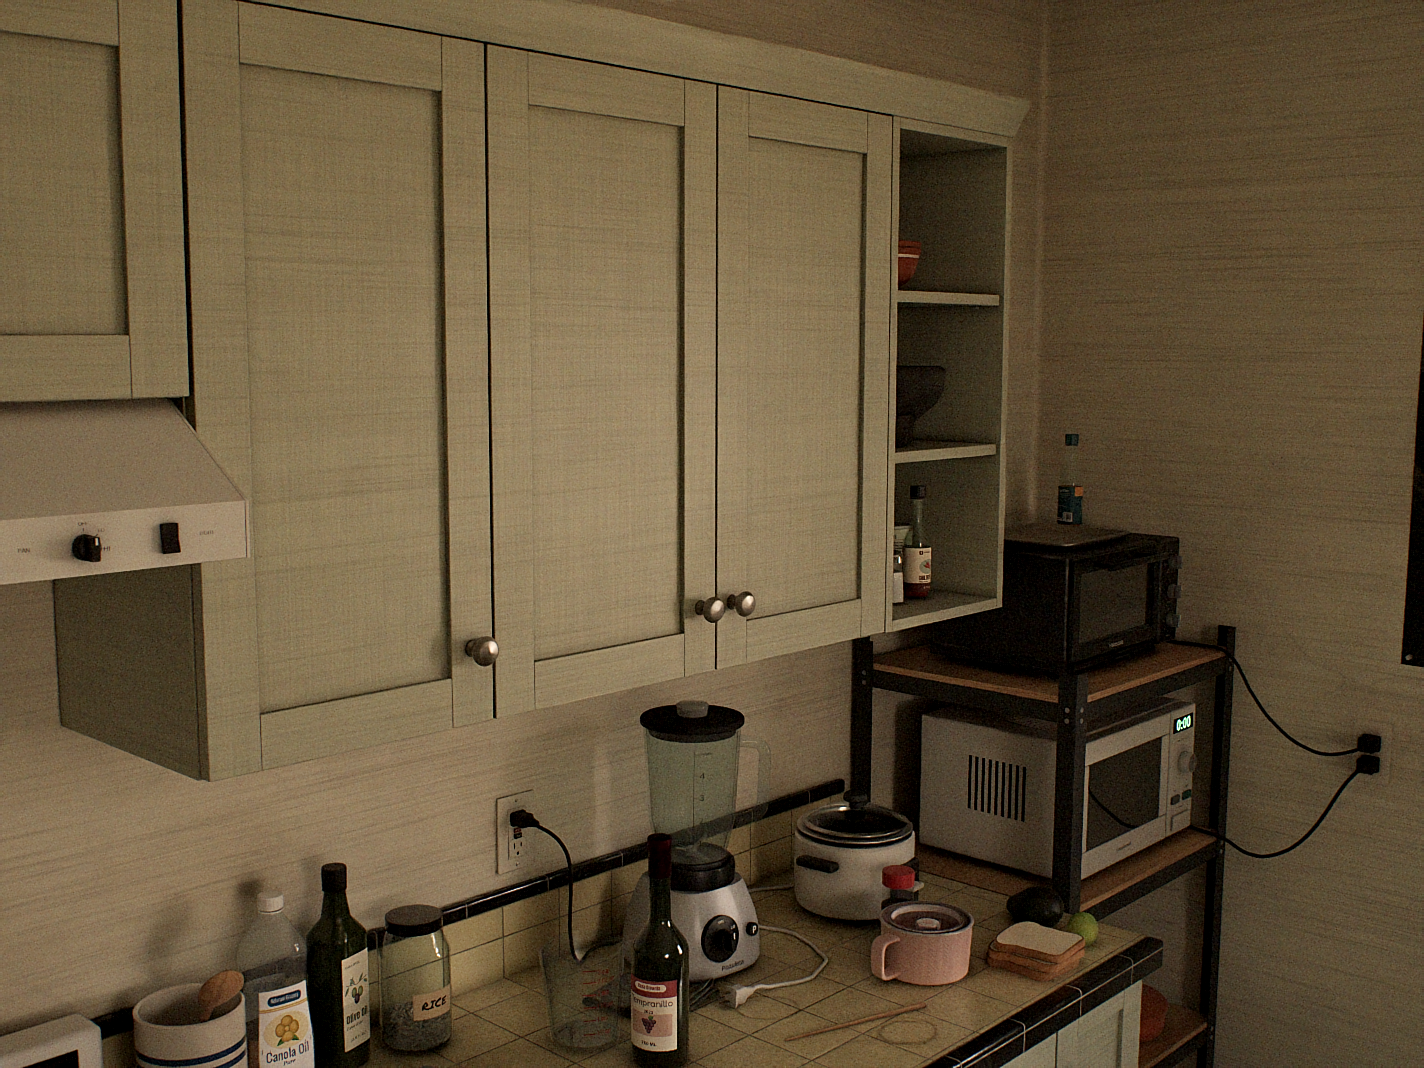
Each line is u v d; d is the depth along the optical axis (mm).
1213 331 2904
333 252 1562
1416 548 2679
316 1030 1934
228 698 1509
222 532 1358
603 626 1885
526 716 2243
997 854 2716
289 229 1523
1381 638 2736
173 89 1413
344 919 1930
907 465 2616
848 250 2170
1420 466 2661
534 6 1679
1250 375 2862
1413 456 2670
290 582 1559
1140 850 2831
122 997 1815
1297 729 2858
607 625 1889
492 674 1753
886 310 2233
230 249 1470
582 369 1824
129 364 1406
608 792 2379
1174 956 3073
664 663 1957
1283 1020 2924
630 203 1857
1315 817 2848
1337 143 2712
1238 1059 2996
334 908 1921
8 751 1691
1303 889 2876
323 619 1591
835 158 2132
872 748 2874
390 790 2076
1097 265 3059
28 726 1705
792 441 2116
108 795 1782
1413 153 2624
